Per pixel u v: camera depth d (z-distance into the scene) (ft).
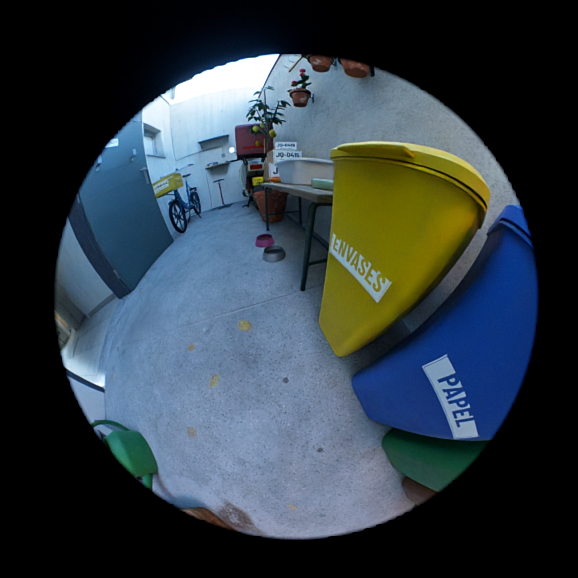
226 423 0.907
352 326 0.929
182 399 0.971
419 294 0.437
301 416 1.027
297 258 2.712
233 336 1.606
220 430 0.838
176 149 2.987
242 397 1.130
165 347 1.373
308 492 0.383
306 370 1.360
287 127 2.280
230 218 4.990
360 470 0.520
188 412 0.886
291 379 1.293
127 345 1.197
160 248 3.254
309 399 1.148
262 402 1.114
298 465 0.647
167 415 0.761
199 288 2.172
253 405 1.084
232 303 1.956
